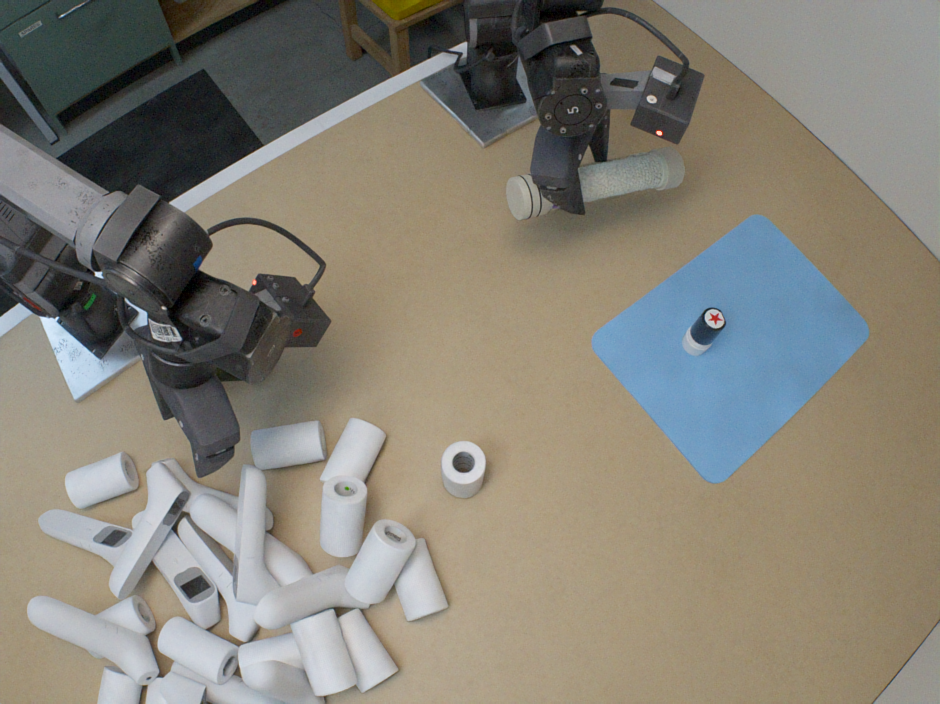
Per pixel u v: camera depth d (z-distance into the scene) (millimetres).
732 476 712
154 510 608
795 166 894
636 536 685
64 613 536
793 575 666
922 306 807
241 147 1935
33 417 718
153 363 493
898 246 845
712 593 660
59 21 1622
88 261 387
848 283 817
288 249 816
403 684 620
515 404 742
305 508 690
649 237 835
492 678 624
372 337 771
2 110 2033
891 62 732
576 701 615
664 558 675
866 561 671
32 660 604
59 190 383
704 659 632
